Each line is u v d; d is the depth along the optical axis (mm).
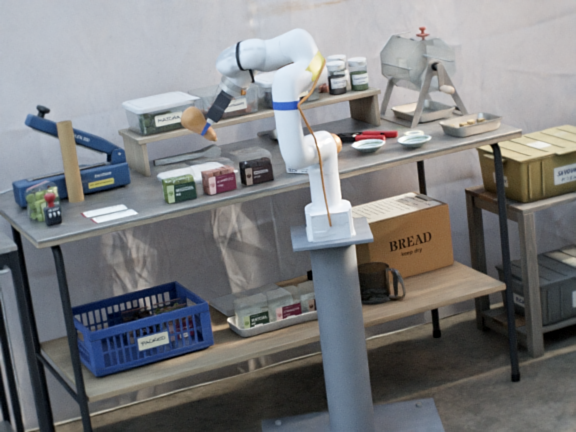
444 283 4594
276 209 4910
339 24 4863
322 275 4095
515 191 4722
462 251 5223
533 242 4678
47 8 4431
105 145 4260
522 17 5130
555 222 5355
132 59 4592
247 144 4626
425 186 4919
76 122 4568
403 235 4656
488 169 4846
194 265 4819
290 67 3918
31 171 4545
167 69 4629
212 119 4164
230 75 4107
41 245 3865
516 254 5307
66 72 4507
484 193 4870
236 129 4785
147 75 4615
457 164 5143
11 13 4395
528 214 4649
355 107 4763
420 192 4926
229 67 4074
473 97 5111
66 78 4512
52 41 4463
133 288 4747
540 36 5181
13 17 4400
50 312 4664
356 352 4156
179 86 4657
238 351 4247
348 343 4139
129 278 4734
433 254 4718
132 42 4581
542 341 4771
